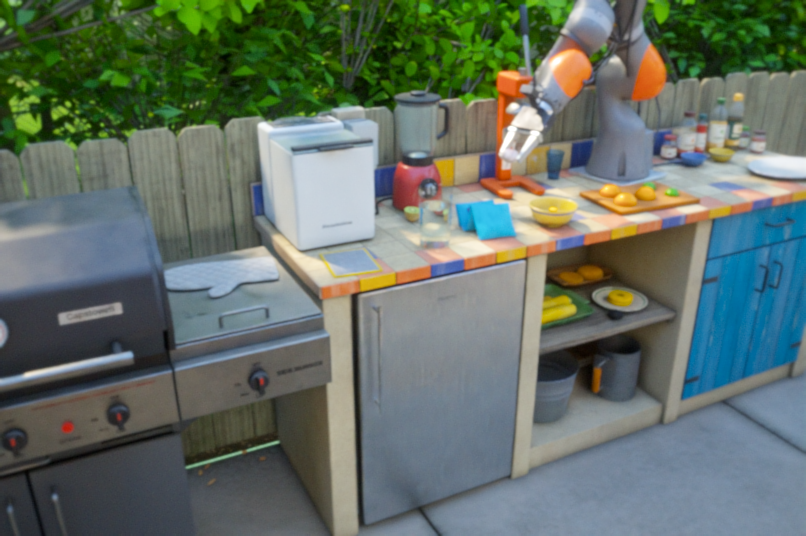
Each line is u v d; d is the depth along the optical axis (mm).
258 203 2351
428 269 1995
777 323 2916
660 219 2337
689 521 2341
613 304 2685
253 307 1695
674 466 2596
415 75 5373
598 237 2241
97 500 1663
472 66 4921
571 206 2295
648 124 3032
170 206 2260
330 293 1882
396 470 2243
